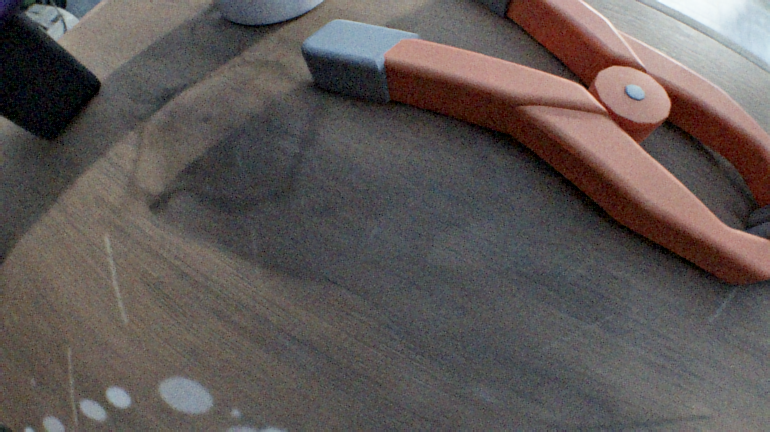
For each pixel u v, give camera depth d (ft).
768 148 0.259
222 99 0.374
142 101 0.385
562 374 0.274
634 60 0.285
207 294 0.311
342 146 0.345
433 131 0.344
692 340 0.271
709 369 0.261
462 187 0.326
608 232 0.306
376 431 0.270
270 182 0.339
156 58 0.407
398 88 0.324
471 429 0.266
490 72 0.284
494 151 0.334
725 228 0.242
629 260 0.297
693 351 0.268
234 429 0.275
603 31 0.295
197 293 0.312
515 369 0.279
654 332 0.277
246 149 0.351
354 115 0.354
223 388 0.286
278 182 0.338
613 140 0.268
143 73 0.401
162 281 0.317
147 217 0.338
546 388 0.272
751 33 3.998
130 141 0.368
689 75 0.285
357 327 0.297
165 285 0.316
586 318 0.286
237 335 0.299
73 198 0.353
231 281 0.314
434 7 0.397
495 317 0.292
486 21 0.385
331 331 0.297
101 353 0.299
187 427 0.276
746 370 0.256
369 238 0.318
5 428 0.257
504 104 0.288
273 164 0.344
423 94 0.319
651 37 0.372
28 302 0.320
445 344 0.288
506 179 0.326
